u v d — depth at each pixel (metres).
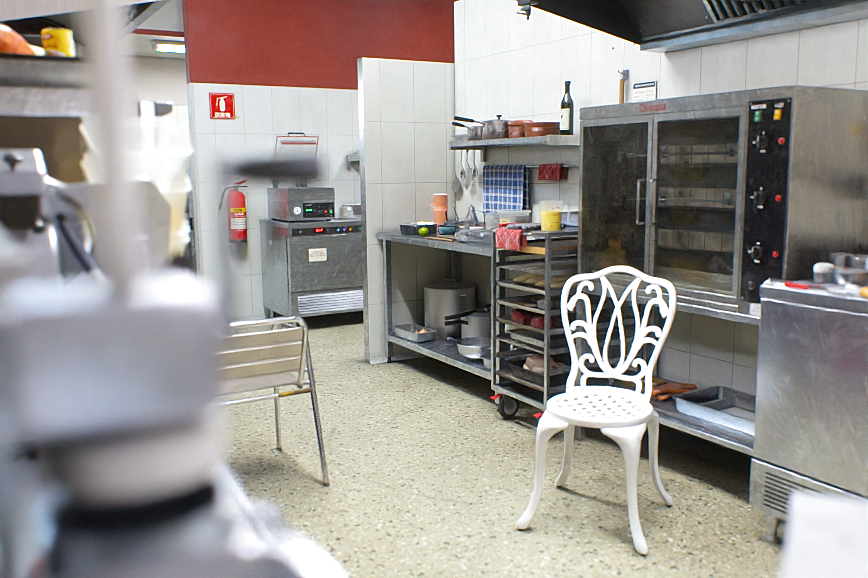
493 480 3.362
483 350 4.525
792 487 2.630
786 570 0.842
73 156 2.097
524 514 2.894
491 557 2.698
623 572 2.589
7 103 2.007
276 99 6.867
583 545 2.776
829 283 2.688
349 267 6.596
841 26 3.085
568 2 3.534
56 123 2.067
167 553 0.474
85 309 0.447
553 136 4.234
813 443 2.553
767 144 2.802
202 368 0.482
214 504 0.569
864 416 2.398
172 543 0.475
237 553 0.423
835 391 2.472
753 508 3.060
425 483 3.338
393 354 5.494
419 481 3.360
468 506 3.106
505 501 3.149
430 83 5.381
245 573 0.426
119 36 0.474
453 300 5.185
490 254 4.178
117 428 0.466
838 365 2.456
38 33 4.218
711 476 3.379
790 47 3.279
